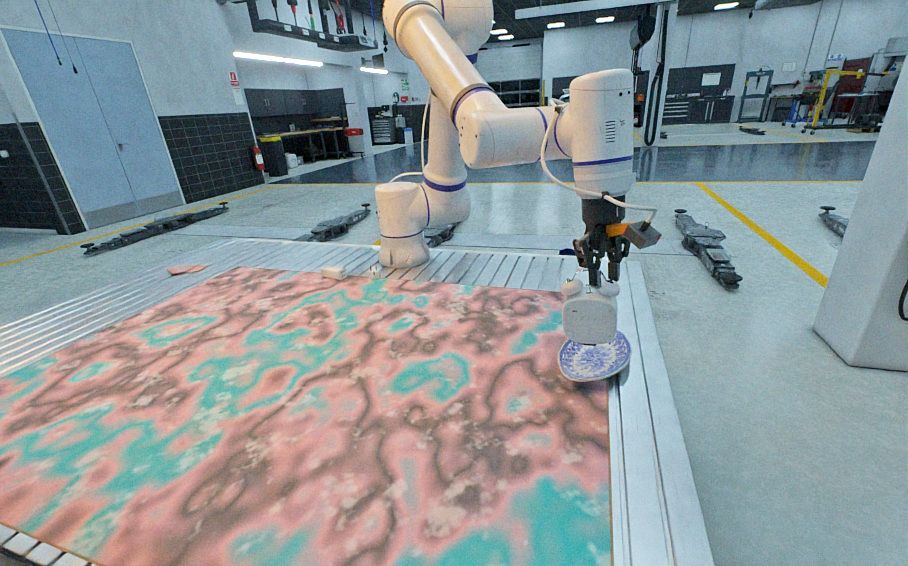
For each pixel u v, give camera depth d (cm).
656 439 68.2
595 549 52.2
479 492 60.8
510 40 1875.5
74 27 522.4
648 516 55.9
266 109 1017.4
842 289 205.7
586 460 65.0
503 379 85.2
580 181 70.3
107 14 557.0
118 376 94.5
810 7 1410.0
